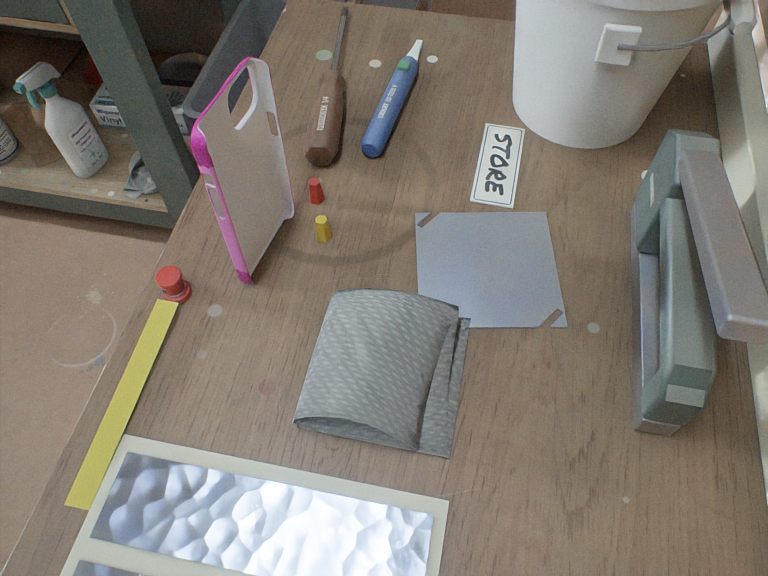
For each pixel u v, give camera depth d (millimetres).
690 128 517
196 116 1083
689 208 338
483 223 461
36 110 1450
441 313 394
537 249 448
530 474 360
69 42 1687
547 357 401
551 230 459
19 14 978
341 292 412
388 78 556
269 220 444
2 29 1721
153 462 363
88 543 340
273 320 419
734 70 501
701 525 344
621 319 417
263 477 359
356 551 335
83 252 1540
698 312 339
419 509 348
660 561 334
